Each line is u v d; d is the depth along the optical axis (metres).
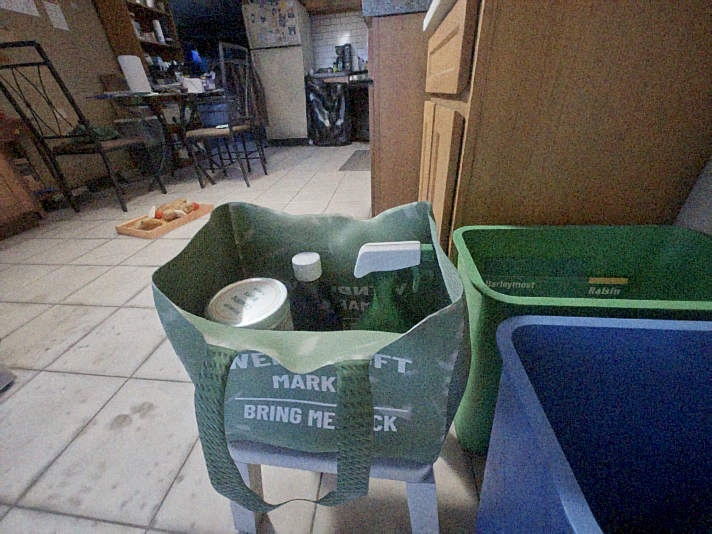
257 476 0.479
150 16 3.265
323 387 0.371
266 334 0.299
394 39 0.976
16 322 1.088
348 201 2.067
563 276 0.545
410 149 1.152
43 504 0.573
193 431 0.684
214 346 0.246
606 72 0.448
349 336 0.288
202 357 0.339
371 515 0.528
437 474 0.578
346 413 0.222
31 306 1.174
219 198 2.324
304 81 3.904
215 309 0.354
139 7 2.945
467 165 0.541
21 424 0.726
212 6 4.523
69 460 0.644
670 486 0.409
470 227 0.534
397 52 0.994
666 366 0.317
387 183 1.234
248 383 0.376
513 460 0.294
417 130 1.113
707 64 0.428
